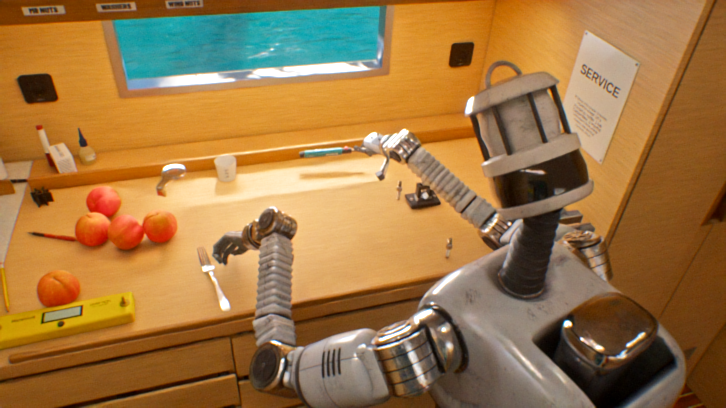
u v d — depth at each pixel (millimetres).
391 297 1321
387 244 1437
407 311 1393
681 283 1716
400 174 1694
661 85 1203
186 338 1200
